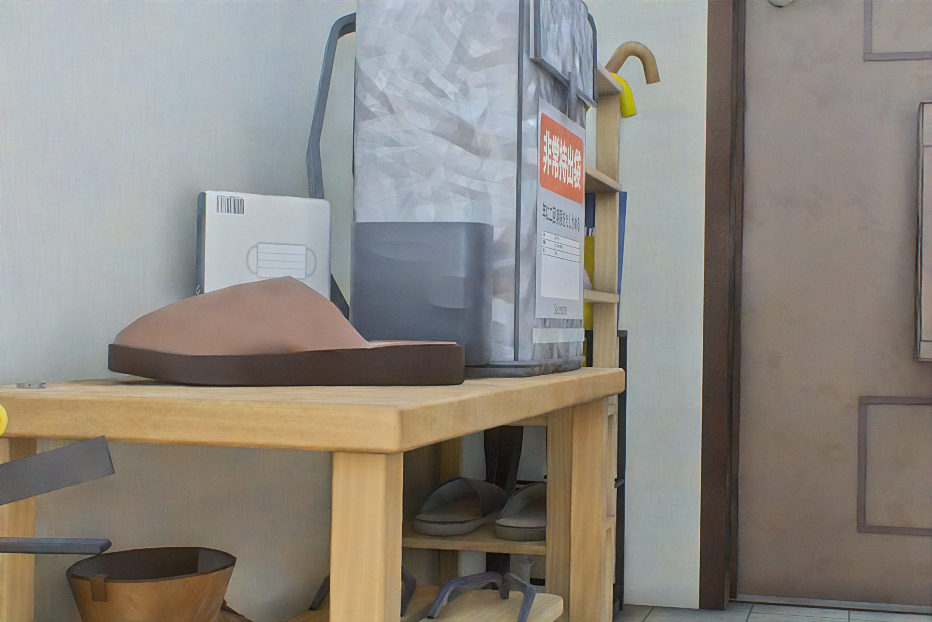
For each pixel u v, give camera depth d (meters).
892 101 2.442
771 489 2.489
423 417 0.913
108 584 0.980
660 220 2.434
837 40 2.468
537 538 1.804
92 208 1.173
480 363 1.278
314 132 1.424
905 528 2.425
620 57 2.327
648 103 2.442
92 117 1.171
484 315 1.280
